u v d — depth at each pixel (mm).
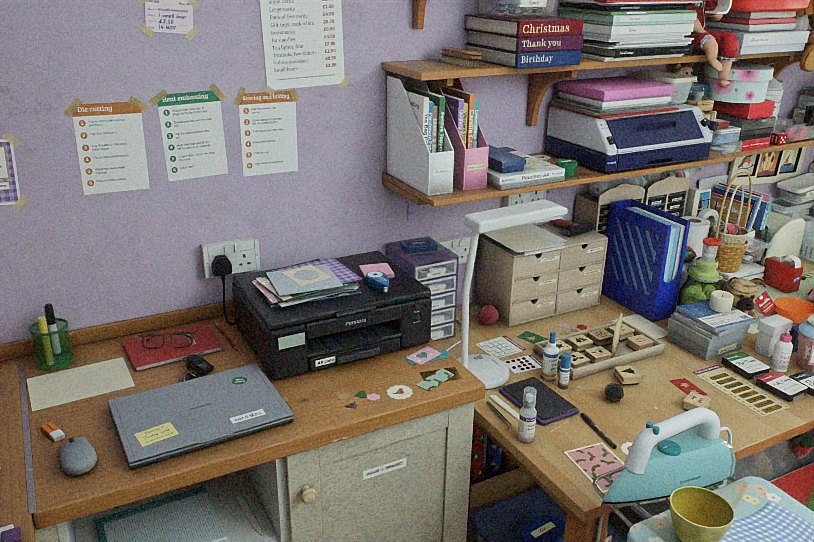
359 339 1756
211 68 1745
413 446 1690
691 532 1177
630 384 1922
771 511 1298
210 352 1788
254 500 1744
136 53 1657
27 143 1619
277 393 1584
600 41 2046
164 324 1904
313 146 1937
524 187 1939
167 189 1798
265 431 1496
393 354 1795
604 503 1325
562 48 1886
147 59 1673
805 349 1988
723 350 2071
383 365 1746
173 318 1909
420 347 1830
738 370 1980
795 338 2076
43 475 1362
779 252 2670
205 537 1616
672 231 2167
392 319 1758
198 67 1731
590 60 2022
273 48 1794
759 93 2349
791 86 2749
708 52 2137
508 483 2304
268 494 1653
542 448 1668
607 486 1548
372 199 2078
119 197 1752
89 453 1370
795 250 2712
